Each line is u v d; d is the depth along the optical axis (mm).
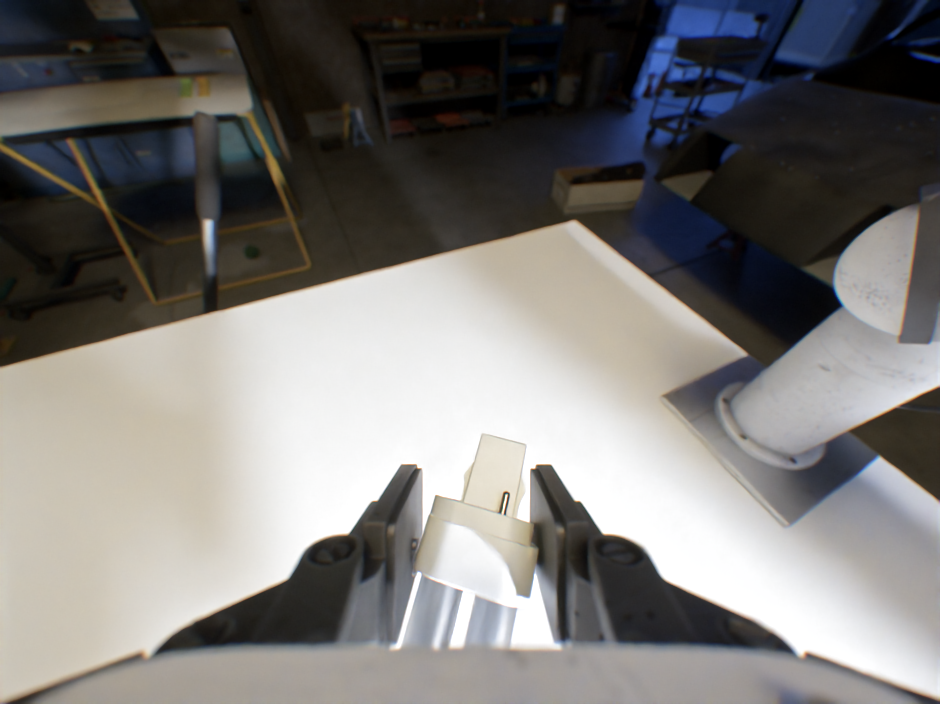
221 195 2797
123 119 1339
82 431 429
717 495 389
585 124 4189
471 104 4303
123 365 499
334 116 3743
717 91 3308
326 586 56
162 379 483
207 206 642
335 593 55
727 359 524
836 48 5152
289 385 480
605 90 4517
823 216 1261
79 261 2168
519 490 106
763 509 379
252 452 414
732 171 1519
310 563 62
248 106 1493
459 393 475
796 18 5308
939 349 263
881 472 409
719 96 5202
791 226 1333
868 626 313
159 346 524
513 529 91
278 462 406
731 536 361
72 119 1305
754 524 369
